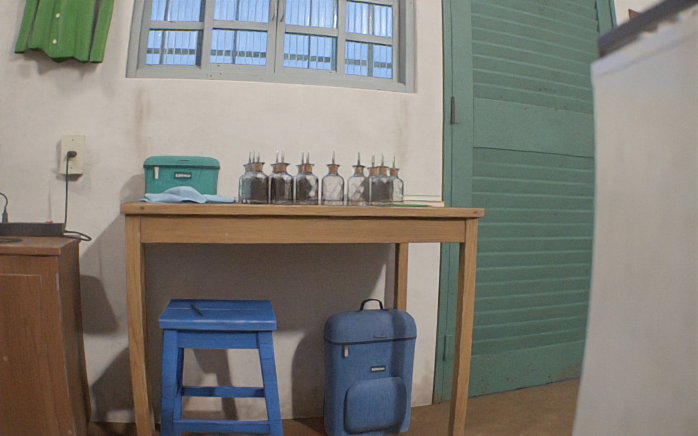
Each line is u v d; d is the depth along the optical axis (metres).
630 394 0.520
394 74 1.987
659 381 0.463
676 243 0.456
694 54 0.405
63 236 1.448
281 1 1.822
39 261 1.187
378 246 1.919
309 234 1.342
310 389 1.869
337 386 1.664
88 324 1.638
